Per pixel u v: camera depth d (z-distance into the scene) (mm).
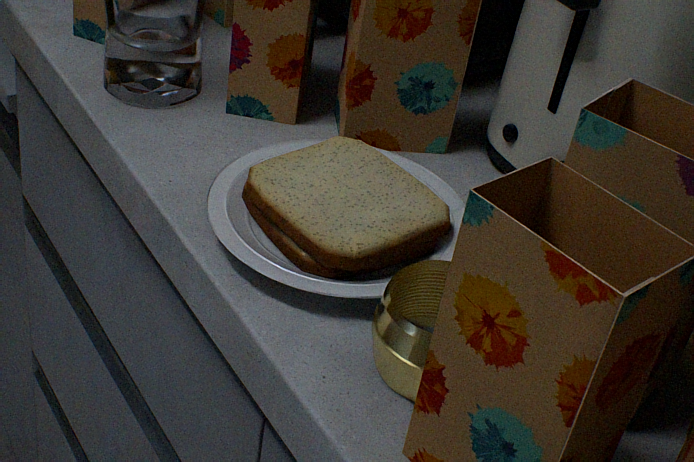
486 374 432
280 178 619
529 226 458
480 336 428
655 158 459
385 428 512
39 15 836
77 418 1042
